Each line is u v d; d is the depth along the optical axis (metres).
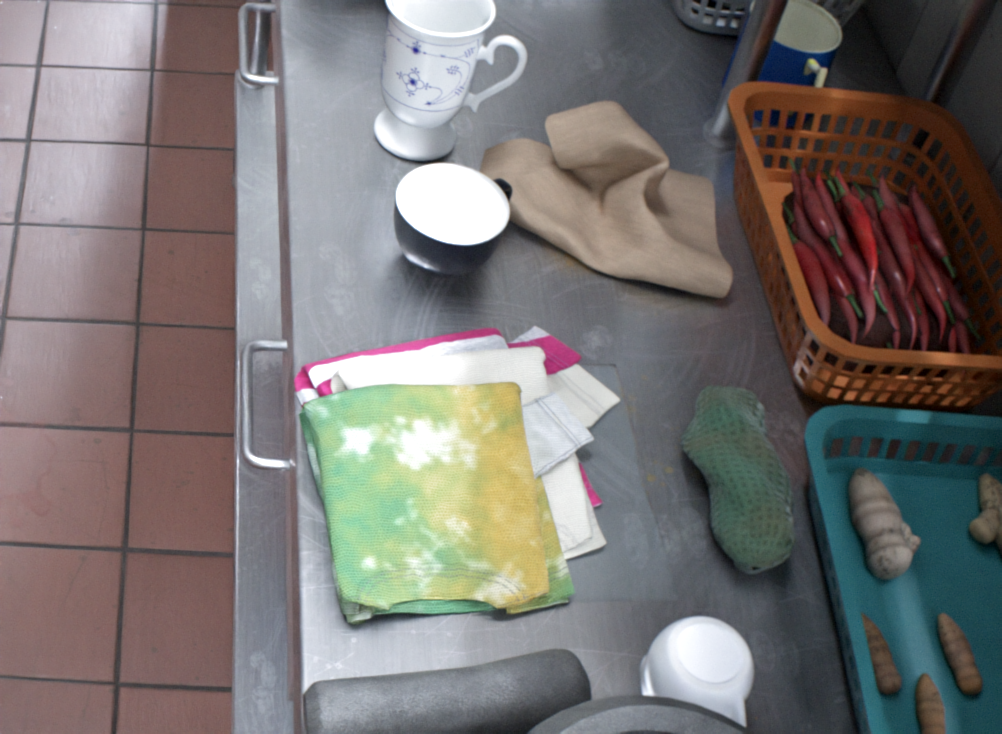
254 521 1.727
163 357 2.166
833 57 1.159
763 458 0.946
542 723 0.748
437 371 1.008
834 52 1.153
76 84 2.535
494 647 0.909
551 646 0.909
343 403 0.975
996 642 0.900
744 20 1.264
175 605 1.917
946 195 1.095
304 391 1.020
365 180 1.158
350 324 1.067
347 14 1.289
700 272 1.069
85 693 1.840
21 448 2.067
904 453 0.973
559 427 0.981
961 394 0.992
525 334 1.060
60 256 2.286
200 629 1.895
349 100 1.217
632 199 1.089
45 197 2.366
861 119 1.222
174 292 2.242
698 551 0.950
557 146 1.118
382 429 0.963
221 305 2.226
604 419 1.016
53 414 2.102
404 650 0.908
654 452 0.999
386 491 0.944
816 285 1.027
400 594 0.916
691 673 0.828
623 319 1.073
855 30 1.302
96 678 1.854
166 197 2.367
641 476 0.987
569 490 0.957
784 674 0.894
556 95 1.227
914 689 0.881
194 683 1.849
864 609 0.917
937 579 0.930
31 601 1.920
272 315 1.918
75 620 1.903
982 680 0.869
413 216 1.105
